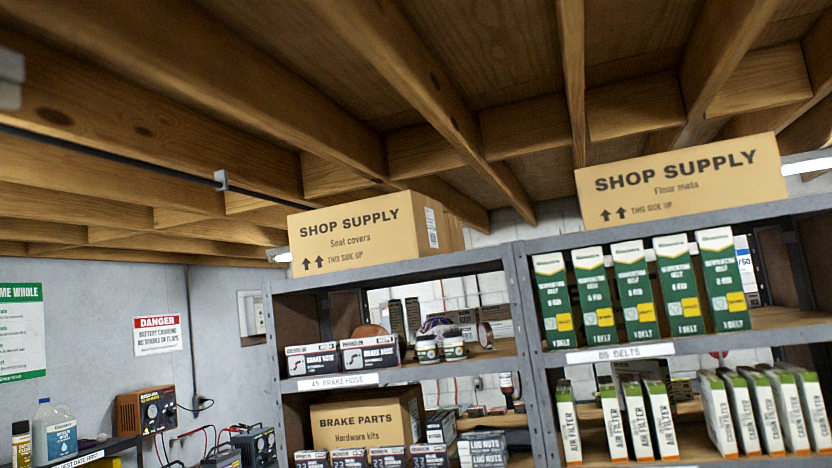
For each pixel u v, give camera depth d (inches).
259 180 84.70
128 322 137.64
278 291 78.22
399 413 77.49
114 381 130.76
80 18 36.67
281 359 81.06
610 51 72.38
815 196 59.83
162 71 43.61
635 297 65.11
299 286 77.31
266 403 187.29
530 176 144.99
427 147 90.06
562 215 185.47
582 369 179.01
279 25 55.14
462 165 88.03
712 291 62.68
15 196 80.80
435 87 63.98
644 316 64.63
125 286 138.65
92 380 125.19
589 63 75.40
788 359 87.85
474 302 191.44
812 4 66.69
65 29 36.05
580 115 69.61
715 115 79.18
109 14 39.21
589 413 90.39
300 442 82.14
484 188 152.67
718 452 63.16
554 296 67.76
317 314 94.00
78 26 36.40
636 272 65.33
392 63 48.09
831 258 66.26
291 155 95.99
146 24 42.70
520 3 57.23
